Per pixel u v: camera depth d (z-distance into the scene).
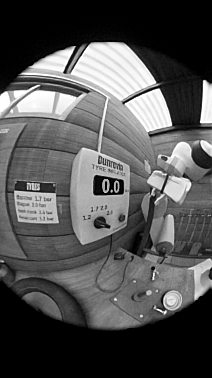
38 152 0.135
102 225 0.158
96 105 0.281
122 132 0.471
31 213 0.115
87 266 0.206
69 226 0.218
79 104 0.196
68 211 0.224
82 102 0.204
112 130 0.391
